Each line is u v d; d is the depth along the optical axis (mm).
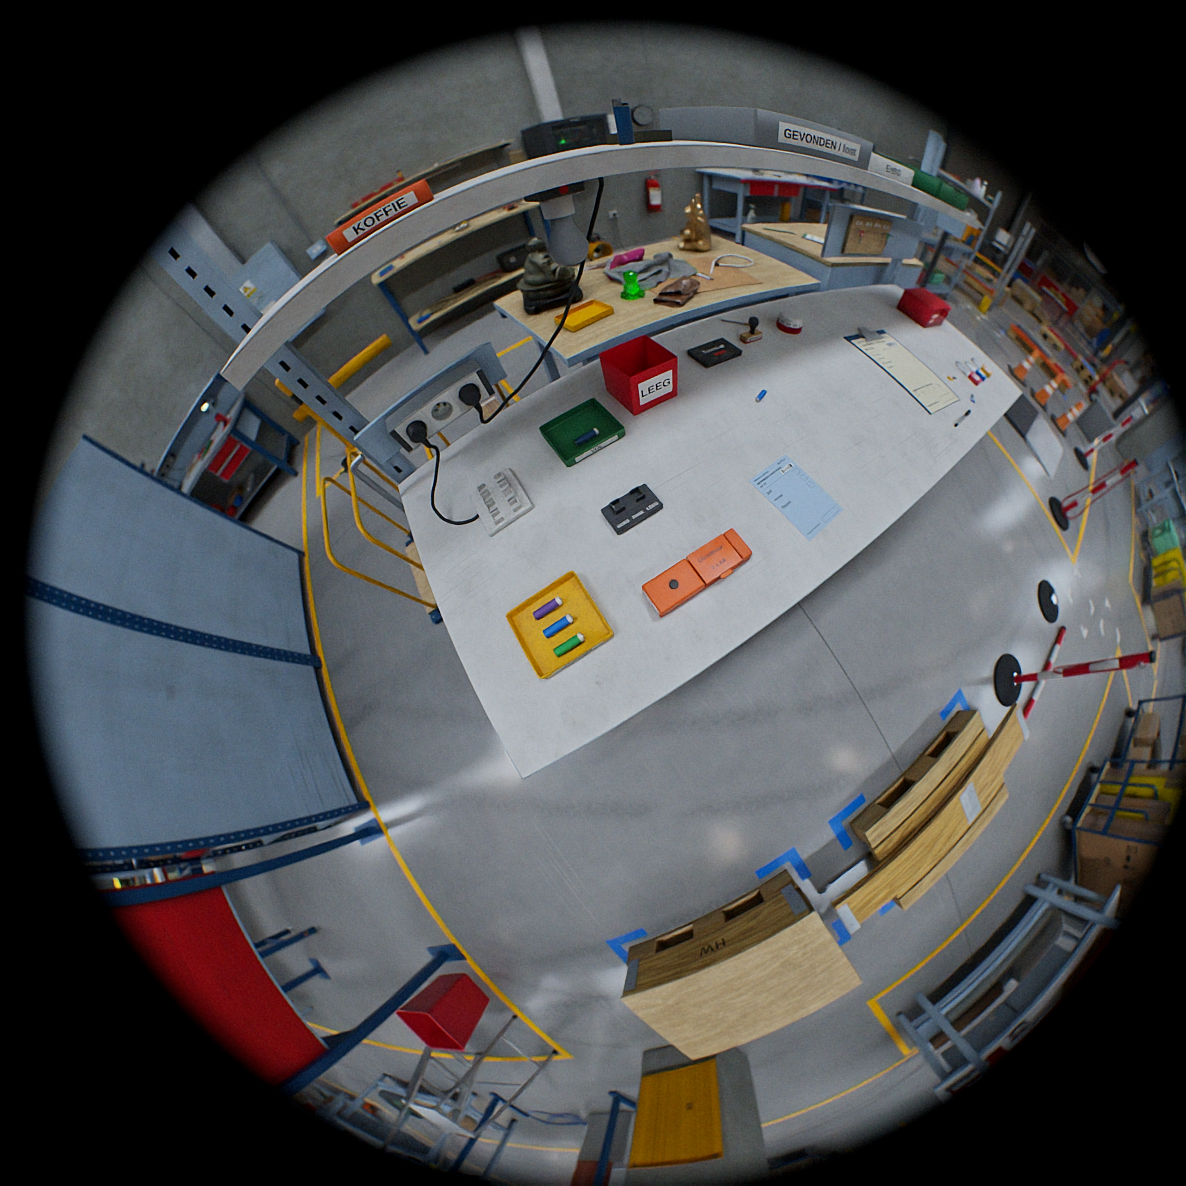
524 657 518
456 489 620
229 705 861
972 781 847
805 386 580
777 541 508
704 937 922
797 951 705
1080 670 569
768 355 614
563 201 214
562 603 518
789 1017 594
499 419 654
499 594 549
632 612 512
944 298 1849
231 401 1434
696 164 171
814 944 702
